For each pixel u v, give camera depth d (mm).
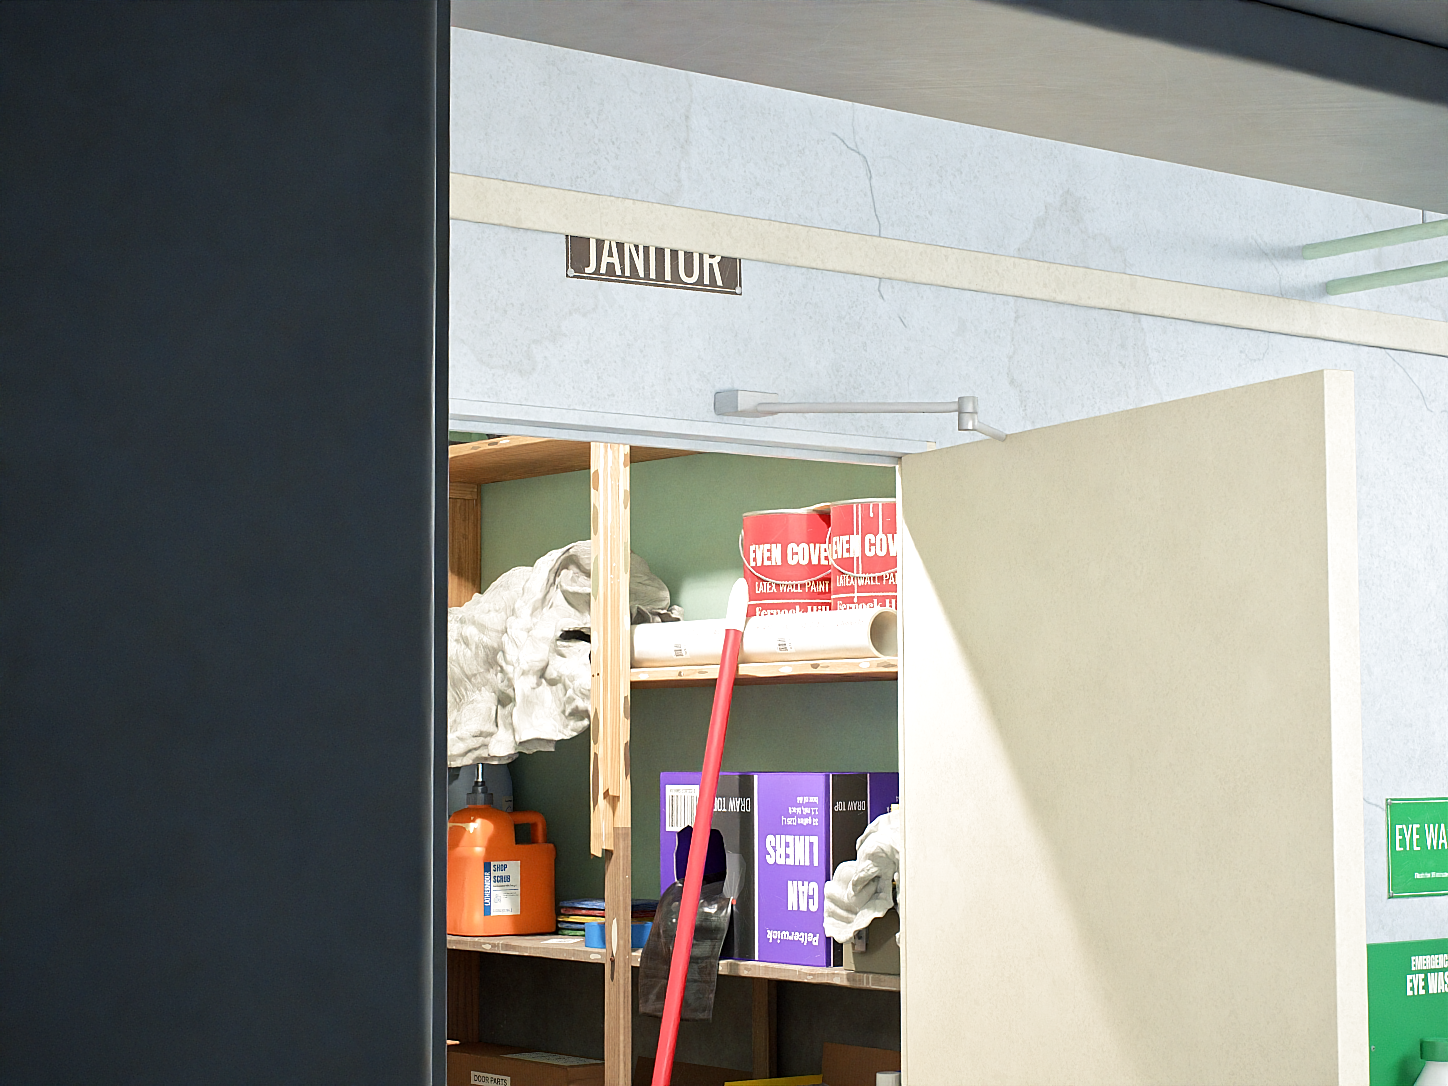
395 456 271
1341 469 2602
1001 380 3476
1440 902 3958
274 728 261
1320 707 2593
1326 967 2573
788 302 3266
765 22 421
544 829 4683
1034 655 3064
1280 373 3812
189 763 255
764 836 4007
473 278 2989
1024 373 3503
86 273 252
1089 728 2957
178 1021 253
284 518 263
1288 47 453
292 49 266
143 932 251
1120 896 2893
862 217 3347
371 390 270
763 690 4456
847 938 3726
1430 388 4018
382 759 268
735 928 4050
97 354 252
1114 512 2925
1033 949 3048
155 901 252
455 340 2970
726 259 3208
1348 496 2603
